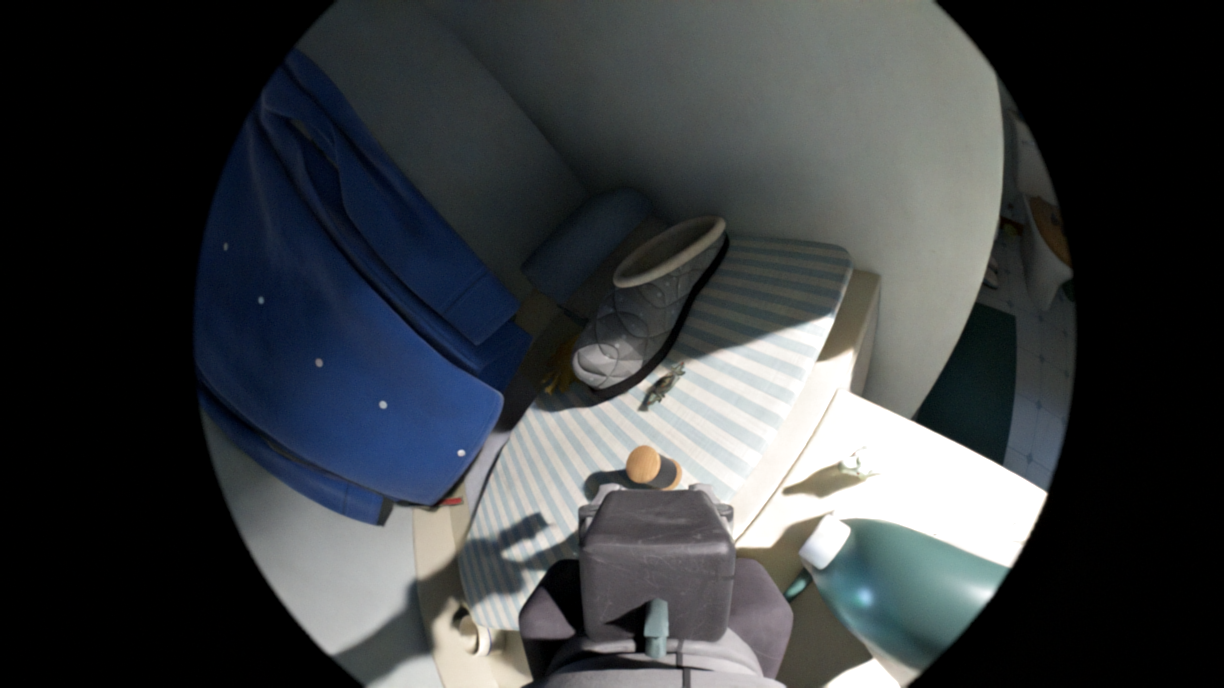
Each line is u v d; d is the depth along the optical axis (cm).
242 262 9.7
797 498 19.8
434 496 30.8
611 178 53.1
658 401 24.7
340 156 14.0
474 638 21.5
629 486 22.4
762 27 13.9
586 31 23.6
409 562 28.3
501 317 29.8
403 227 21.0
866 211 22.3
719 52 18.8
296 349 16.5
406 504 39.1
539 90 39.8
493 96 44.2
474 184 49.7
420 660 12.8
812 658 9.4
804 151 22.7
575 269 39.0
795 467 21.6
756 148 26.7
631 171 46.9
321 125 11.2
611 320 27.1
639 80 27.8
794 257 26.9
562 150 55.0
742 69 19.2
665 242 34.9
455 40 32.9
